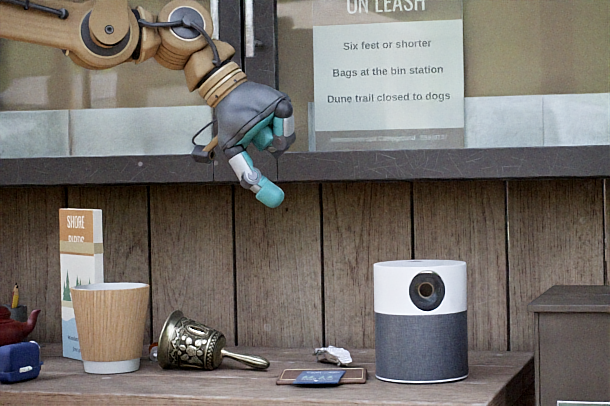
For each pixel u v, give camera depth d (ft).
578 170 6.010
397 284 5.551
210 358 5.953
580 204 6.328
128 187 6.918
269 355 6.441
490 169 6.112
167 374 5.935
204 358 5.952
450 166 6.159
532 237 6.390
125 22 5.459
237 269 6.777
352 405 5.222
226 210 6.784
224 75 5.632
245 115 5.548
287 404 5.291
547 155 6.044
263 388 5.525
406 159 6.211
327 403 5.248
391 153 6.229
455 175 6.154
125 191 6.923
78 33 5.474
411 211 6.557
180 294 6.860
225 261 6.793
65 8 5.461
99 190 6.961
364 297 6.611
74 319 6.423
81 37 5.478
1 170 6.748
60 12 5.431
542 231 6.377
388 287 5.579
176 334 5.975
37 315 6.494
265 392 5.430
